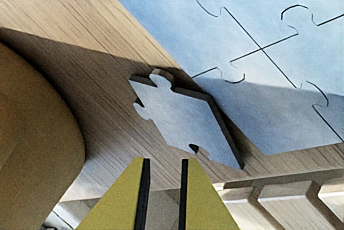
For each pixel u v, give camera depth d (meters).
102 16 0.199
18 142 0.248
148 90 0.211
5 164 0.244
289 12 0.145
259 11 0.151
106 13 0.196
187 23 0.171
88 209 0.809
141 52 0.202
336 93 0.158
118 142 0.271
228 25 0.162
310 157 0.192
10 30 0.247
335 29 0.141
